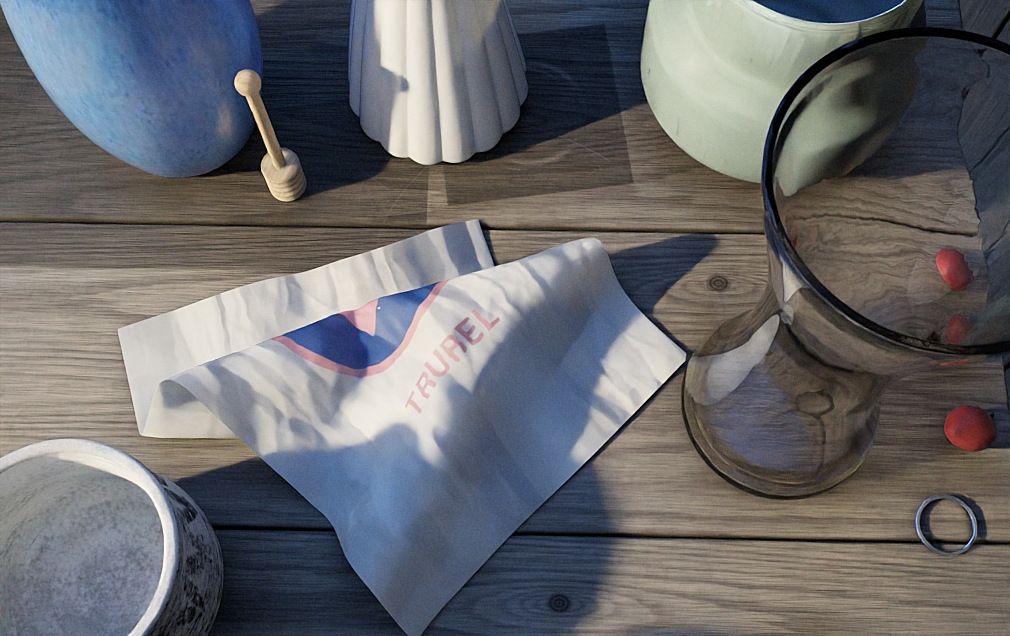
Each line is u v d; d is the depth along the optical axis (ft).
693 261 2.084
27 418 1.995
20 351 2.035
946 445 1.971
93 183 2.140
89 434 1.985
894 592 1.890
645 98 2.193
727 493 1.946
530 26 2.246
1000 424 1.983
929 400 1.997
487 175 2.141
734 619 1.877
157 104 1.804
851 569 1.903
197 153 1.982
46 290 2.072
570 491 1.948
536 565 1.907
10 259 2.092
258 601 1.890
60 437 1.983
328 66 2.219
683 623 1.876
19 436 1.984
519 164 2.148
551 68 2.215
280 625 1.878
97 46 1.673
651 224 2.107
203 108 1.868
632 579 1.899
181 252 2.095
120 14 1.638
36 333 2.045
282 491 1.951
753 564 1.906
